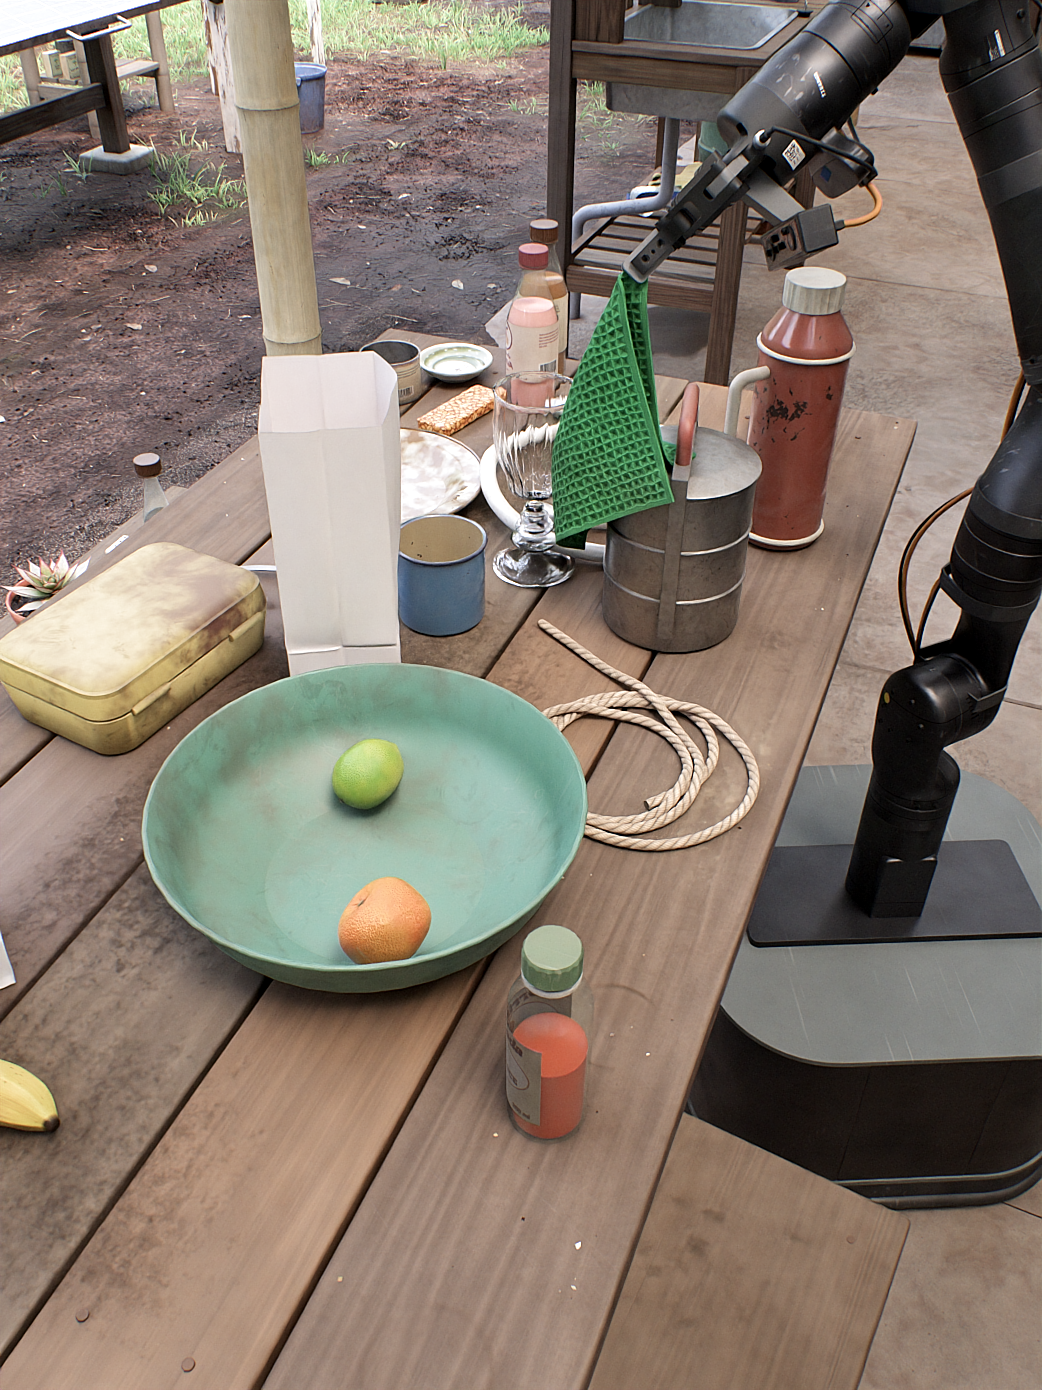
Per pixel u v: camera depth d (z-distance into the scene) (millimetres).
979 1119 1387
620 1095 771
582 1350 651
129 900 894
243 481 1376
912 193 4630
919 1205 1478
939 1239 1465
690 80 2874
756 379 1160
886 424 1497
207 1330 658
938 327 3627
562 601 1197
